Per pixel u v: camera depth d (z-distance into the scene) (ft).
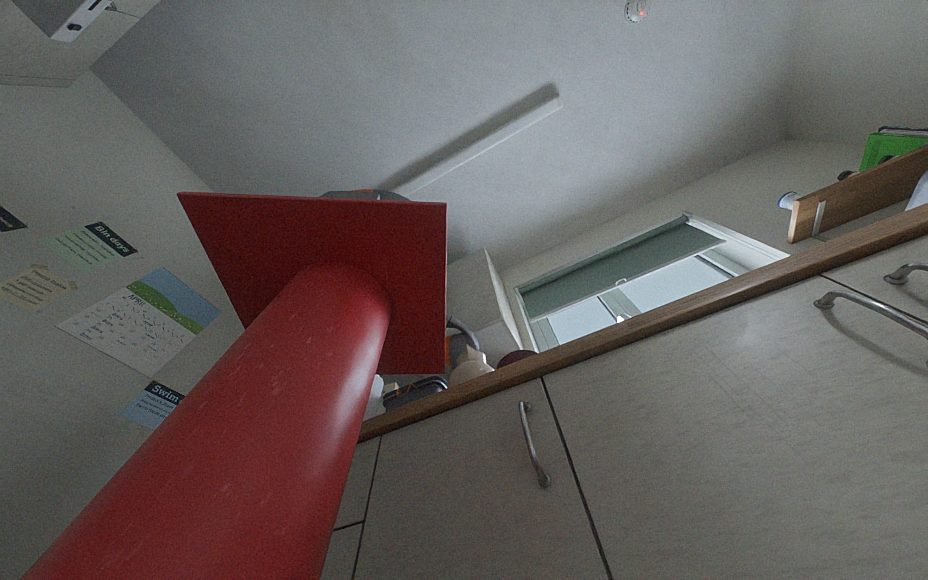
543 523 1.313
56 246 3.311
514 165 5.593
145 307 3.818
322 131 5.072
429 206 1.211
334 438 0.789
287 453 0.667
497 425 1.788
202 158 5.191
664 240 5.316
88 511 0.531
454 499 1.576
